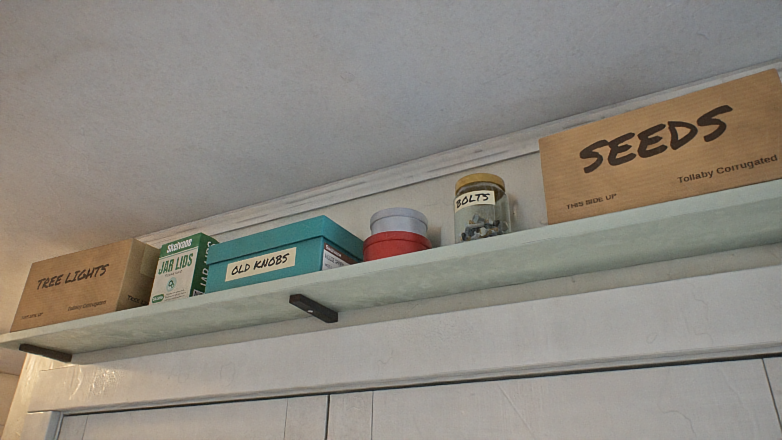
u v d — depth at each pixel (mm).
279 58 716
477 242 689
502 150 863
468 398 746
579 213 652
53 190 1031
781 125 574
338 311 897
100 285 1047
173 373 997
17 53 716
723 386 615
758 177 566
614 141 664
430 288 795
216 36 684
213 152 911
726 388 613
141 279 1062
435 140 870
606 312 683
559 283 748
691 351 626
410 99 784
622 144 658
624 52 696
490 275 747
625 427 644
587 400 675
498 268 725
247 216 1082
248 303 869
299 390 878
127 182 1001
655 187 617
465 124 833
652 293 667
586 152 678
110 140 885
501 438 705
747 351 615
